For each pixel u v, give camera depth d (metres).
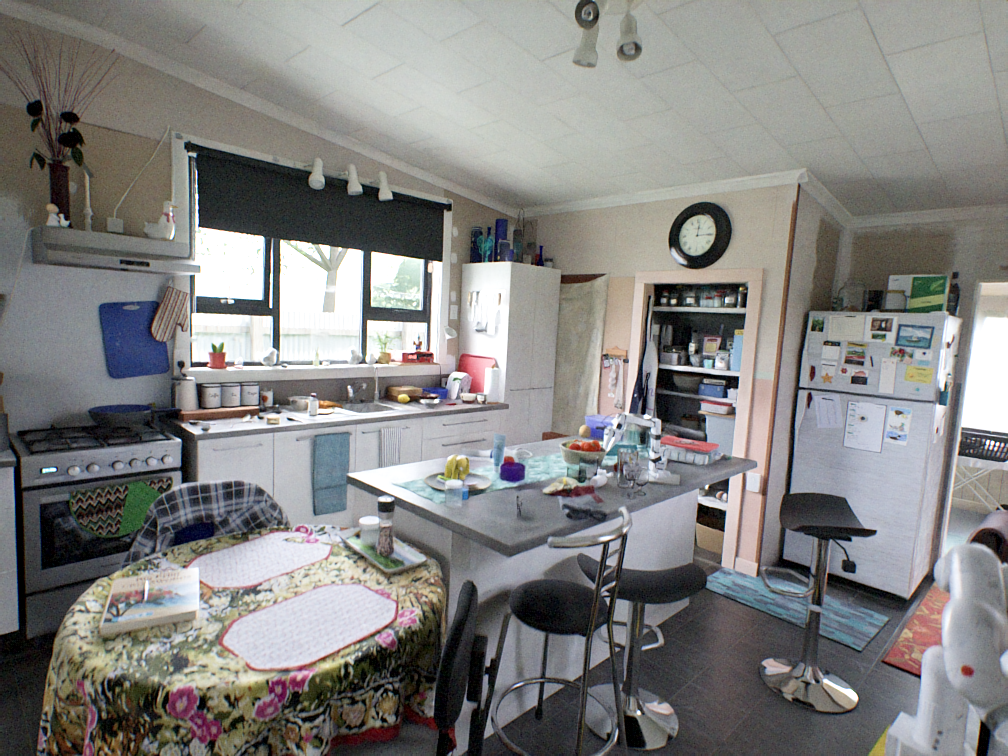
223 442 2.959
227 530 2.116
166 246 2.942
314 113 3.536
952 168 3.142
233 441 2.994
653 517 2.889
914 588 3.548
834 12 2.038
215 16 2.602
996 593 1.053
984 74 2.287
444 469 2.505
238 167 3.409
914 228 3.902
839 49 2.239
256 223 3.510
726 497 4.054
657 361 4.238
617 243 4.371
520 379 4.553
